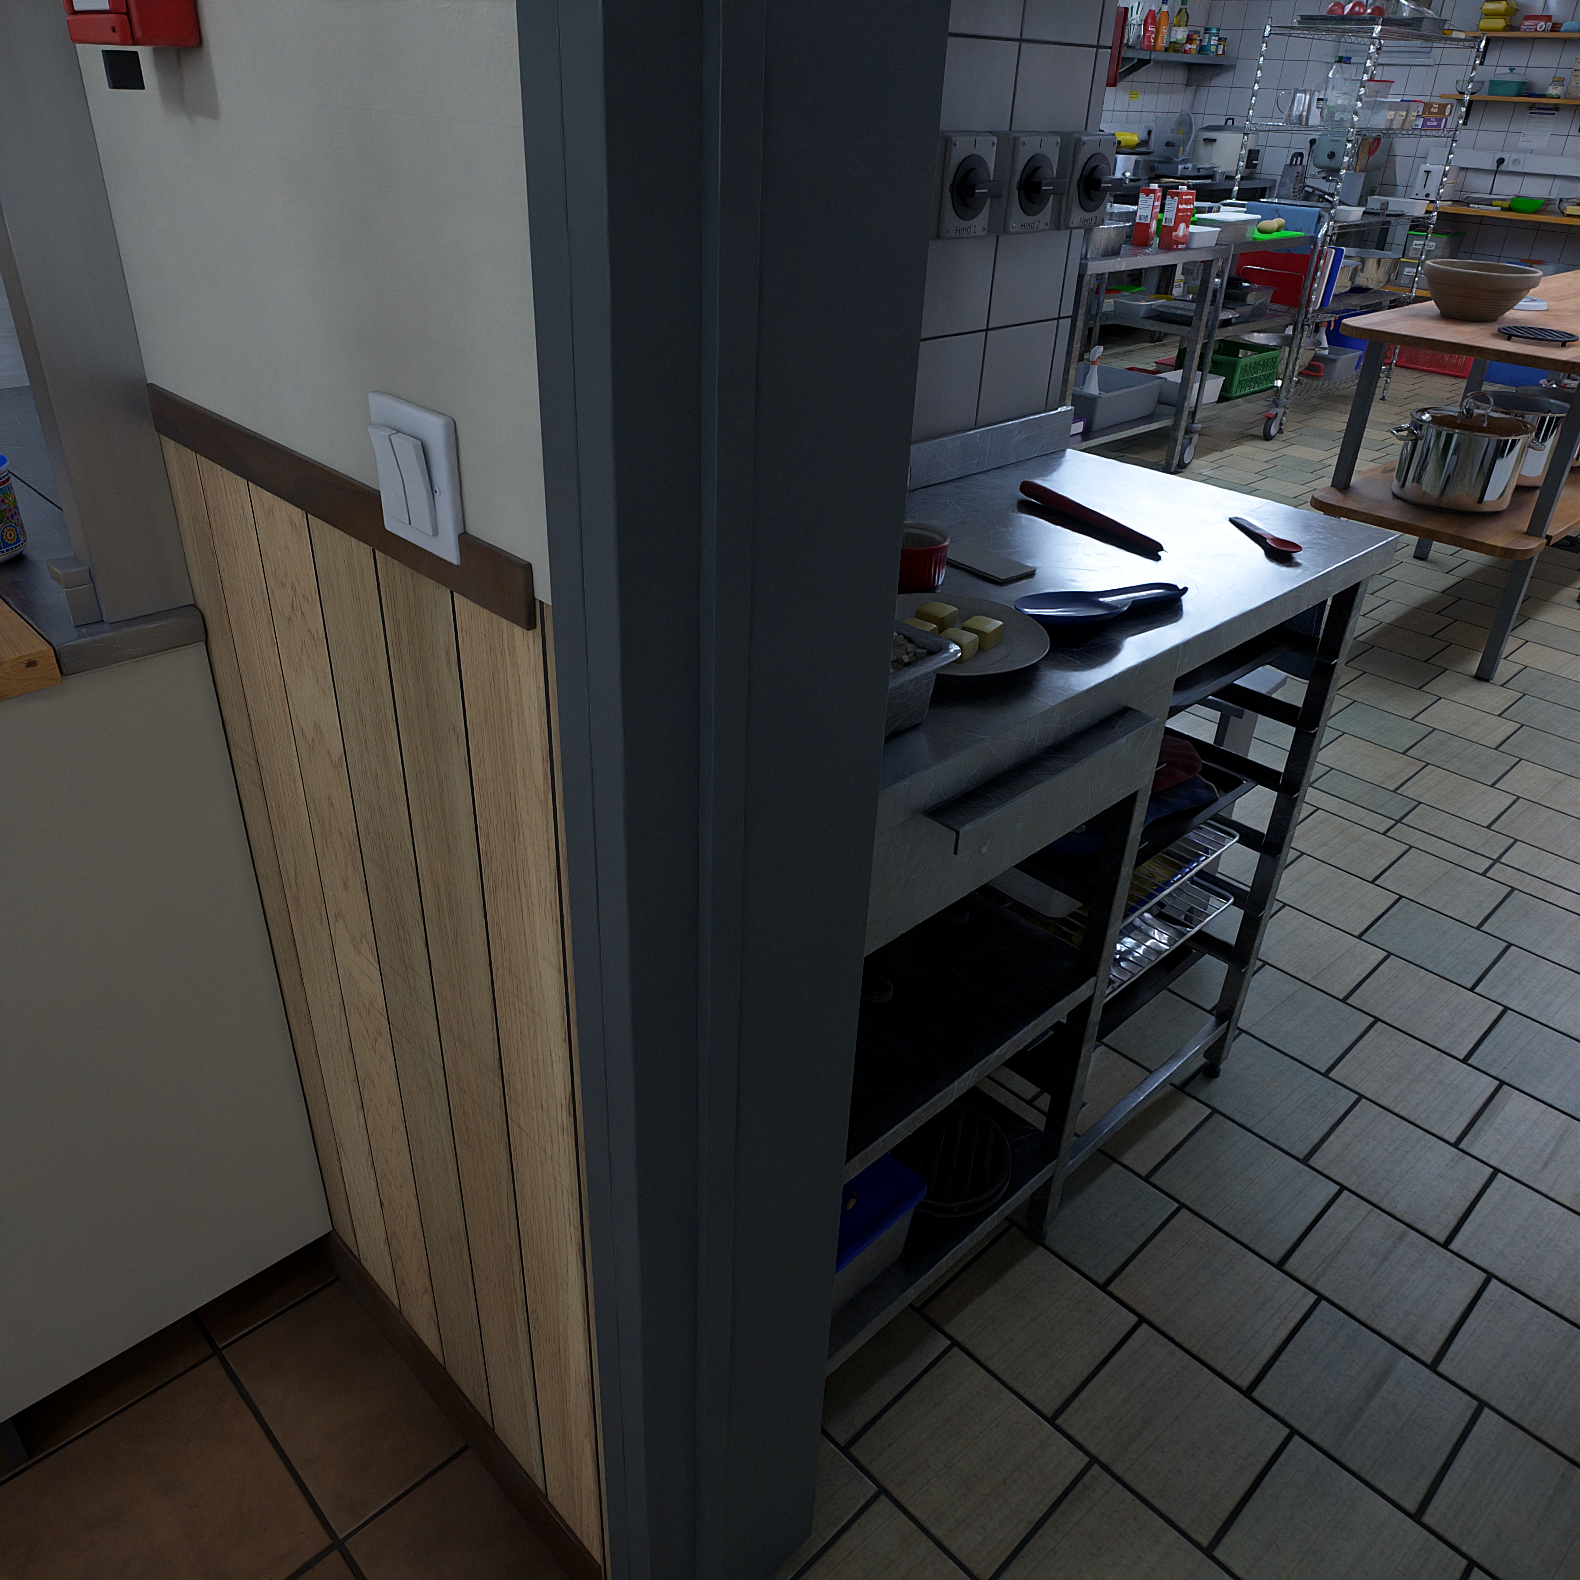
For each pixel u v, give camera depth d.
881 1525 1.328
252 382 0.864
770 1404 1.110
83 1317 1.319
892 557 0.751
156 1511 1.312
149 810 1.150
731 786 0.710
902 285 0.664
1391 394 6.536
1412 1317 1.579
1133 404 4.791
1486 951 2.269
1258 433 5.668
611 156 0.512
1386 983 2.176
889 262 0.651
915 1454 1.399
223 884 1.235
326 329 0.758
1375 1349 1.536
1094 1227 1.687
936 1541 1.317
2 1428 1.313
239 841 1.229
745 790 0.739
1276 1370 1.506
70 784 1.089
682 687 0.666
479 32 0.557
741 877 0.750
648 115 0.517
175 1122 1.305
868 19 0.578
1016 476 1.651
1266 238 4.918
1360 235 7.426
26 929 1.112
